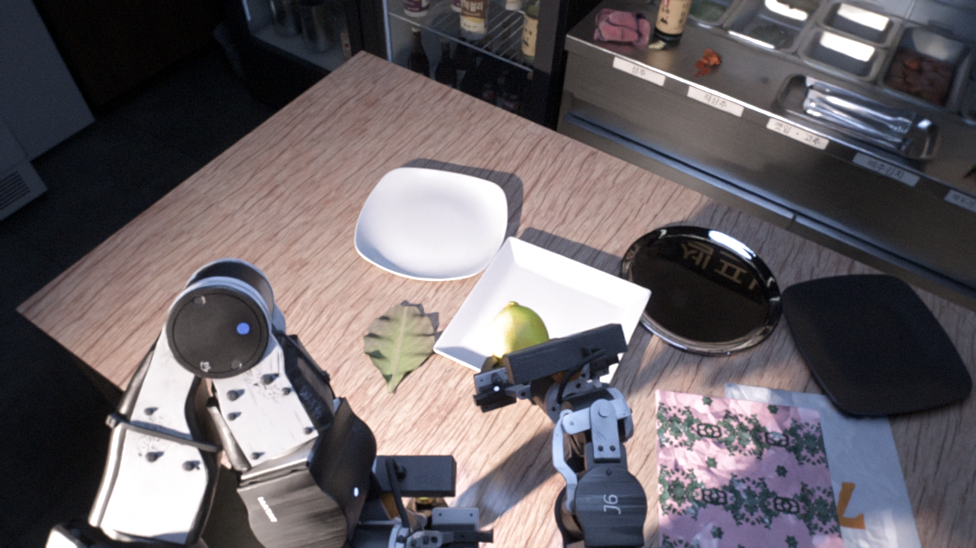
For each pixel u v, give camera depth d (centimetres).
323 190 124.4
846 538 87.7
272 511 41.6
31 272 206.6
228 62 278.3
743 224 123.0
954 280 135.0
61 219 220.8
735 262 117.0
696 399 99.8
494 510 88.6
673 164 153.6
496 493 90.0
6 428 174.4
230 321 37.6
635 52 143.4
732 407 99.0
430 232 117.6
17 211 222.3
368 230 117.1
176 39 257.2
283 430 40.3
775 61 143.5
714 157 147.8
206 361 37.8
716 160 148.1
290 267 112.8
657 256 117.2
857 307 109.8
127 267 111.6
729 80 138.4
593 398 62.8
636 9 154.5
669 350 105.3
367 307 108.3
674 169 153.4
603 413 59.6
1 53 209.0
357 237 114.5
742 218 123.9
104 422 176.6
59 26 216.7
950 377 101.0
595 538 55.3
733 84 137.6
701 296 112.1
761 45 140.4
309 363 44.1
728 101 135.4
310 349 103.0
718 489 91.3
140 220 118.2
